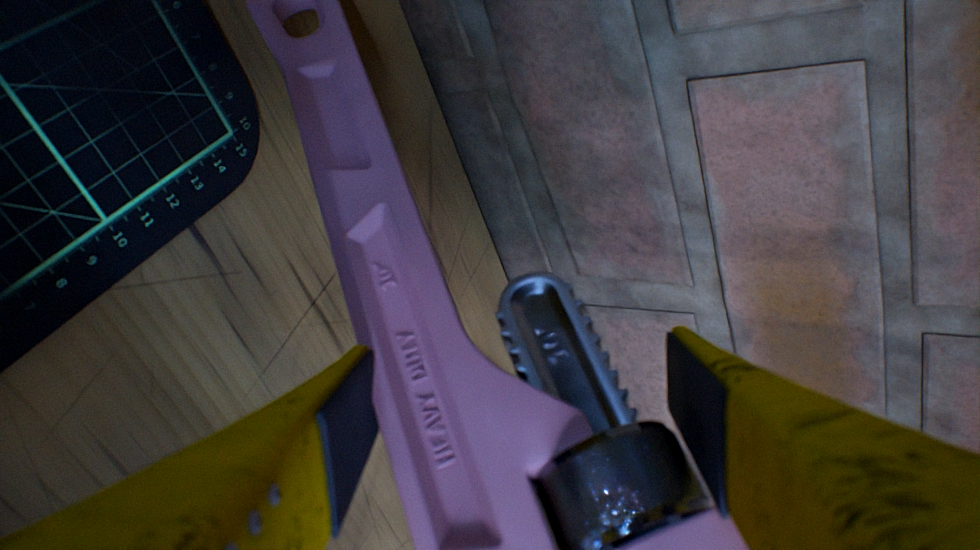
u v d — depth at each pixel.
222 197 0.238
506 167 0.343
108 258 0.210
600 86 0.290
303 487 0.104
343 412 0.124
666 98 0.281
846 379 0.318
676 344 0.141
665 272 0.333
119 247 0.212
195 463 0.091
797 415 0.093
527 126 0.321
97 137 0.205
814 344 0.315
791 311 0.310
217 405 0.245
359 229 0.173
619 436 0.130
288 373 0.268
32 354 0.198
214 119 0.234
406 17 0.319
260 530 0.087
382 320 0.160
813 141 0.259
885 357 0.303
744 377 0.111
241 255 0.249
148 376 0.225
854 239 0.275
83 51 0.201
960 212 0.250
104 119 0.206
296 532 0.099
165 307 0.228
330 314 0.282
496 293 0.370
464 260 0.347
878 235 0.271
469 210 0.348
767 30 0.246
